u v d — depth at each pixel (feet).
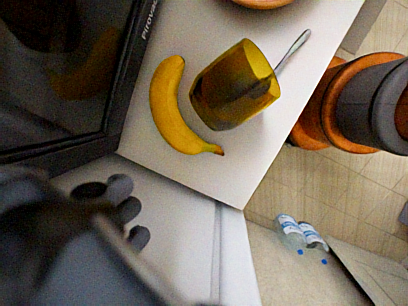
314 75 0.664
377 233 4.087
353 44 2.931
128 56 0.559
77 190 0.170
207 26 0.652
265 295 2.467
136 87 0.754
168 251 0.534
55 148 0.439
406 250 4.157
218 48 0.673
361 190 3.785
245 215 4.301
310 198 3.980
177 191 0.885
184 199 0.846
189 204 0.825
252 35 0.646
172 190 0.873
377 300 2.646
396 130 1.350
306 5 0.595
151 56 0.707
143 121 0.798
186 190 0.932
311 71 0.661
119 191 0.200
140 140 0.829
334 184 3.810
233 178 0.838
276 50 0.653
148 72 0.729
